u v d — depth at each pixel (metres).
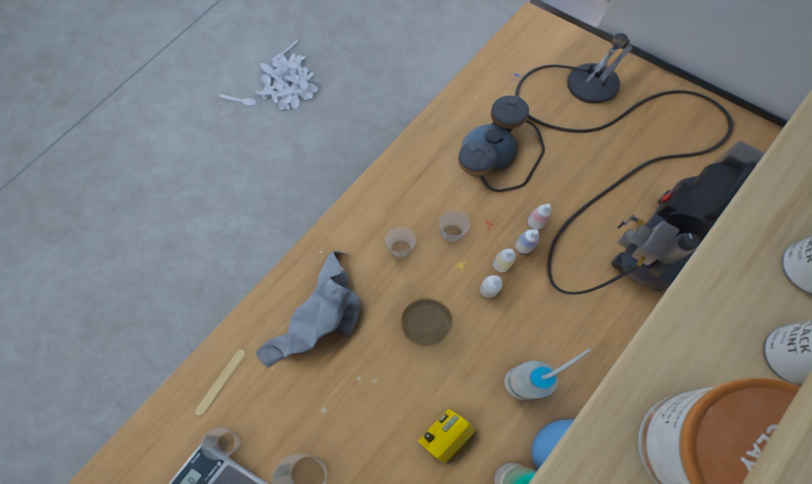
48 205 2.218
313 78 2.389
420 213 1.219
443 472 1.050
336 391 1.101
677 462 0.457
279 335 1.138
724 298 0.594
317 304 1.121
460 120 1.292
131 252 2.149
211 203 2.210
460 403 1.090
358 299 1.120
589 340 1.125
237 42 2.454
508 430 1.073
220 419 1.087
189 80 2.395
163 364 2.010
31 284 2.114
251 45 2.448
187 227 2.178
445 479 1.046
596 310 1.145
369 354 1.123
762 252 0.610
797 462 0.238
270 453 1.066
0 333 2.056
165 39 2.465
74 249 2.156
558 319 1.140
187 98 2.366
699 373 0.570
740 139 1.265
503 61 1.342
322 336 1.074
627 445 0.549
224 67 2.413
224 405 1.096
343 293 1.083
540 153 1.261
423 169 1.253
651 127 1.278
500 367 1.111
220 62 2.422
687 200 0.997
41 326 2.062
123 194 2.228
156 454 1.069
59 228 2.185
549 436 0.974
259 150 2.282
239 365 1.120
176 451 1.070
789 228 0.618
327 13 2.497
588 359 1.113
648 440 0.520
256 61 2.421
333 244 1.199
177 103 2.359
